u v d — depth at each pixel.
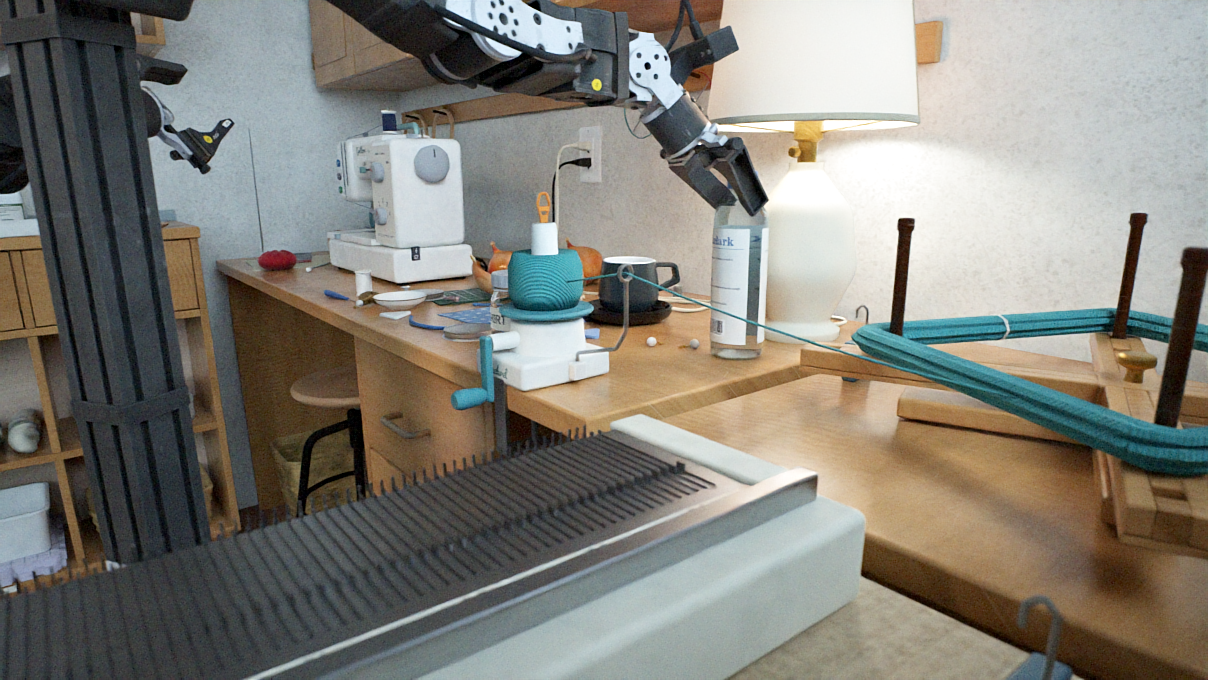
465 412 0.902
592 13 0.664
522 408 0.747
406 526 0.357
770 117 0.804
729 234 0.814
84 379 0.565
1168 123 0.748
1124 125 0.779
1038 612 0.367
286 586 0.306
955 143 0.928
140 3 0.504
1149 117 0.760
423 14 0.530
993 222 0.907
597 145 1.495
